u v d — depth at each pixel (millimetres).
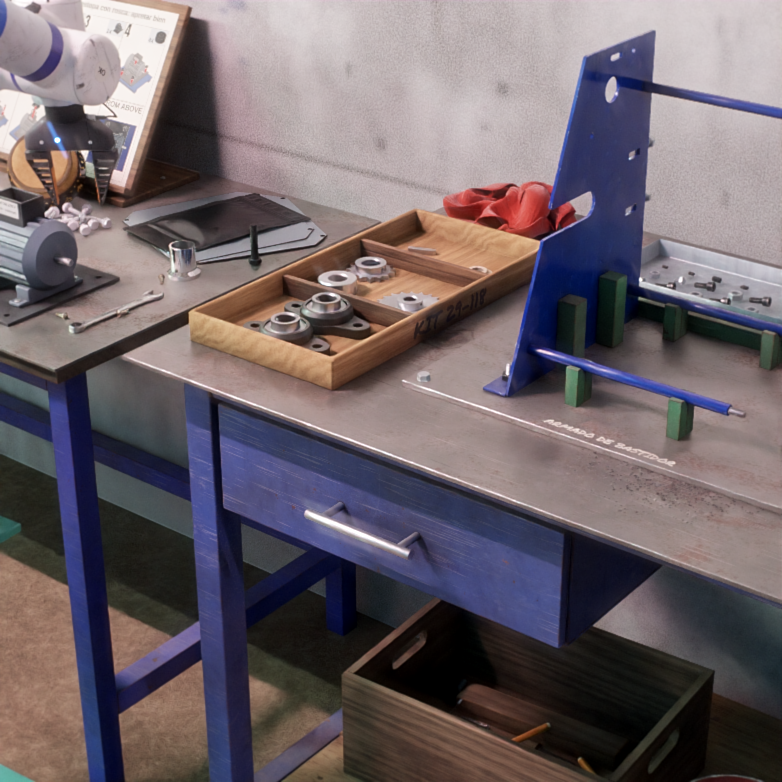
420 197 2652
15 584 3183
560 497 1722
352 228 2690
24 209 2379
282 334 1998
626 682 2398
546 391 1922
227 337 2020
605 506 1705
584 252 1957
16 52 2212
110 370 3303
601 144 1920
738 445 1805
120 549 3297
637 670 2378
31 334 2325
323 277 2174
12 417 3429
